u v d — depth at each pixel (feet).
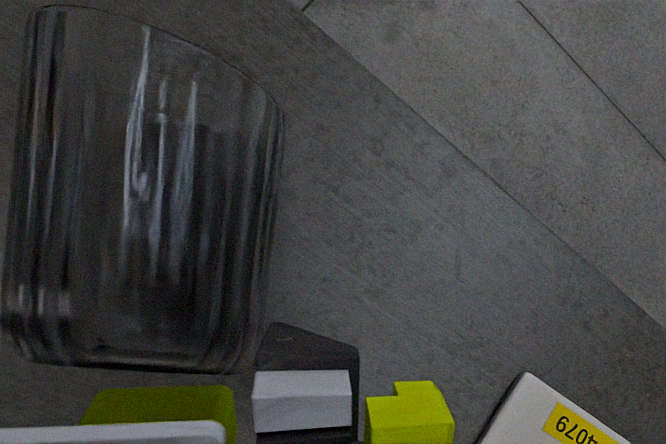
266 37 0.628
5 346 0.518
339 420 0.402
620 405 0.903
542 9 3.896
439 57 3.507
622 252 4.298
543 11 3.900
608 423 0.890
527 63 3.839
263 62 0.627
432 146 0.732
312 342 0.458
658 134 4.476
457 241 0.752
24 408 0.525
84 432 0.262
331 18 3.168
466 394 0.761
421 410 0.398
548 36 3.924
